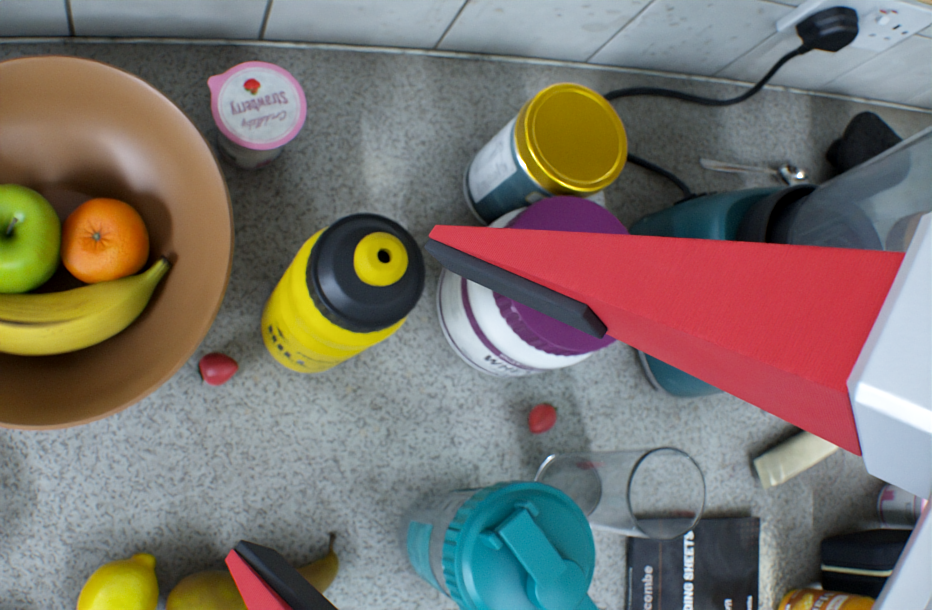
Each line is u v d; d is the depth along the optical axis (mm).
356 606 581
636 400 697
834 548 708
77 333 501
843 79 824
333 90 655
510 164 593
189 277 542
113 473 540
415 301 432
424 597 600
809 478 750
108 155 552
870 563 663
